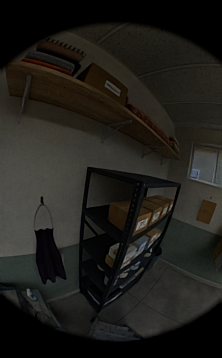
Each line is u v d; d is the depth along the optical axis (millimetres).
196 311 508
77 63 276
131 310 803
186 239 1636
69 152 654
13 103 312
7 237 421
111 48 471
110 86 424
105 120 691
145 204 779
